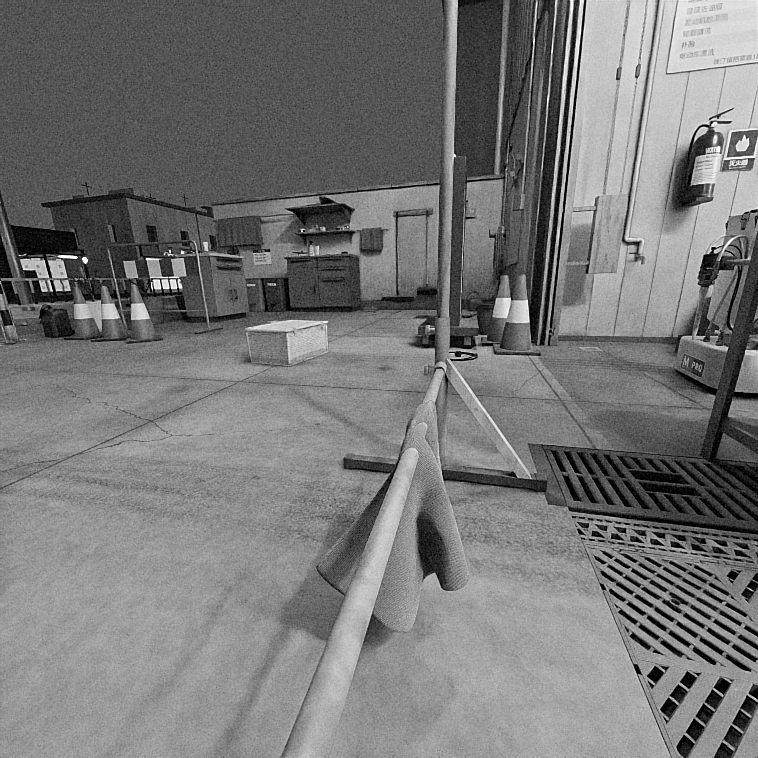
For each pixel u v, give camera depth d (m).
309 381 1.710
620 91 2.143
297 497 0.786
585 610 0.501
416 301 5.718
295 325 2.193
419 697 0.401
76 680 0.423
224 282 4.553
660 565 0.581
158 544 0.650
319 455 0.976
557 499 0.756
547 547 0.622
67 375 1.943
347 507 0.748
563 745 0.355
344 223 5.676
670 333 2.435
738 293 1.437
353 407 1.343
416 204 5.321
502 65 4.668
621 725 0.369
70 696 0.406
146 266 3.593
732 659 0.456
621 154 2.229
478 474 0.813
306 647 0.460
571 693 0.400
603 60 2.122
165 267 3.552
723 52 1.969
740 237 1.286
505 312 2.486
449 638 0.467
